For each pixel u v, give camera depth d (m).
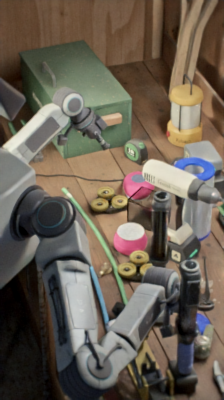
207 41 3.307
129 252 2.578
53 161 2.949
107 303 2.449
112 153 2.984
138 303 2.037
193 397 2.201
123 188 2.838
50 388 3.422
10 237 2.070
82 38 3.464
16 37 3.380
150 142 3.031
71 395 1.887
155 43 3.468
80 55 3.138
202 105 3.180
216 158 2.726
